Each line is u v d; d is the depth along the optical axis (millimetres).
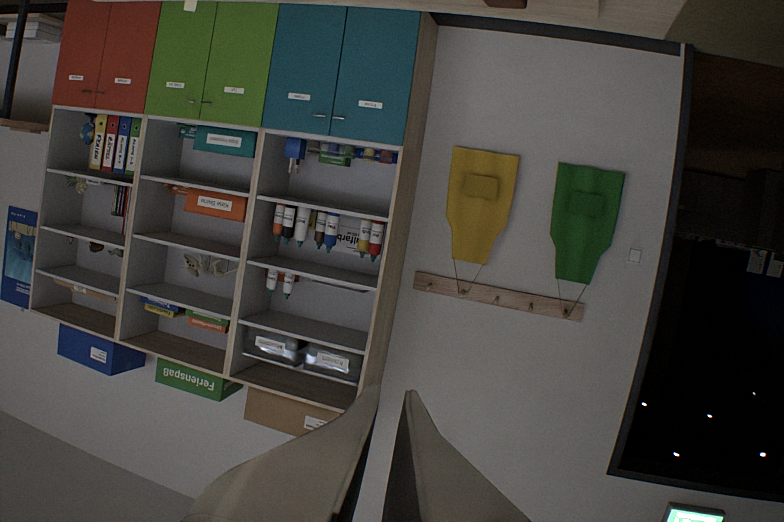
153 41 3385
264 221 3294
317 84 3000
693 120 4474
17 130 4142
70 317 3773
